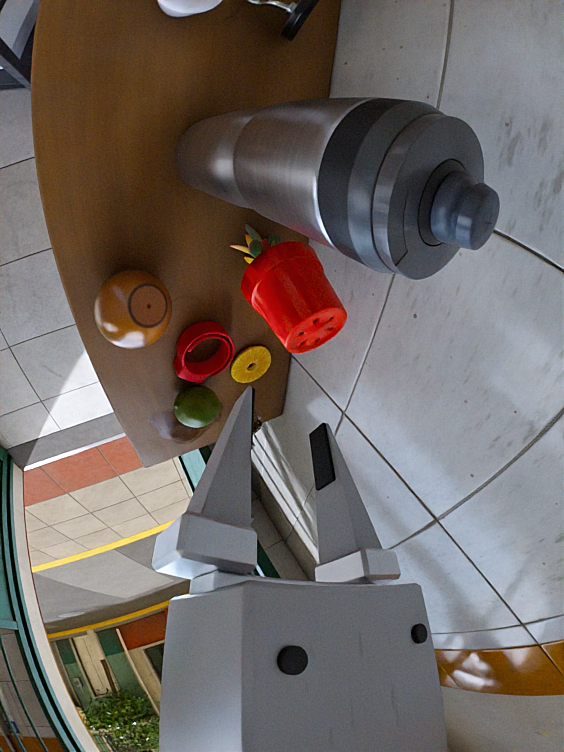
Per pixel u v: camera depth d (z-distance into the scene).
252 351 0.431
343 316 0.257
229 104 0.197
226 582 0.056
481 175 0.076
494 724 0.173
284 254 0.248
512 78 0.087
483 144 0.138
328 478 0.113
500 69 0.089
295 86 0.207
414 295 0.255
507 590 0.206
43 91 0.104
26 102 0.367
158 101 0.166
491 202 0.062
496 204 0.064
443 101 0.143
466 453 0.246
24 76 0.224
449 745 0.291
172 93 0.166
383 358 0.318
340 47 0.181
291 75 0.196
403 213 0.072
